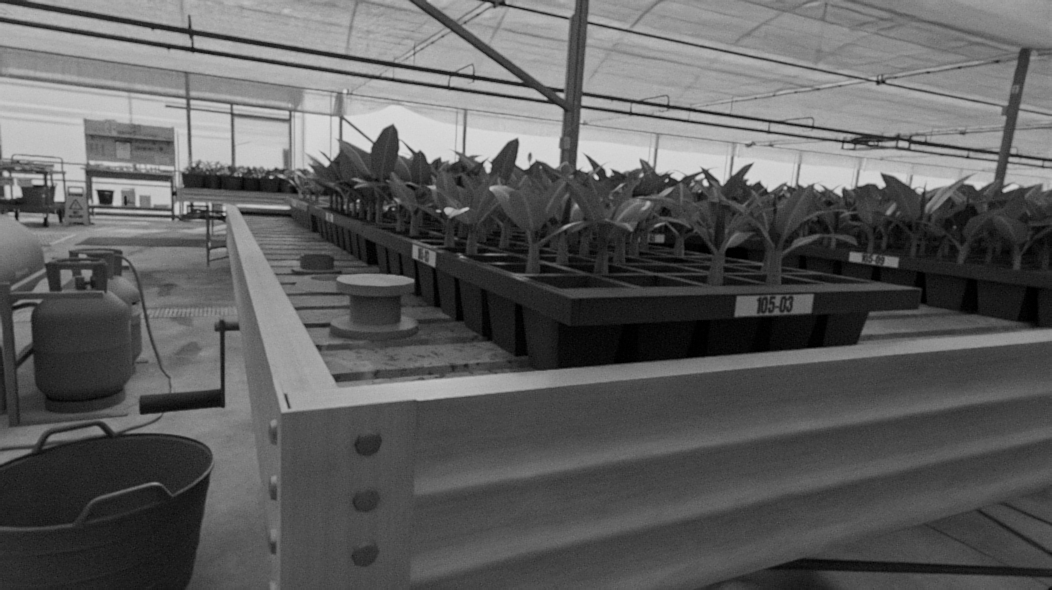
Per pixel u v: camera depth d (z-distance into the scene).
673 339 0.409
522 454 0.289
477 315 0.484
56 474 1.475
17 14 8.176
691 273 0.478
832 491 0.400
